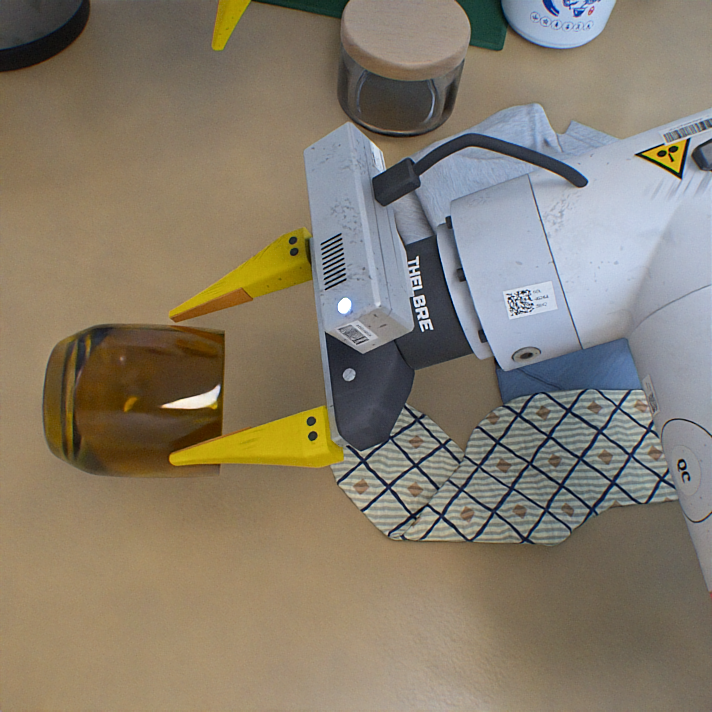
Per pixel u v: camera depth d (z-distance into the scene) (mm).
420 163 302
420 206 609
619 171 306
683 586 494
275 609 471
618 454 526
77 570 474
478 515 489
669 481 521
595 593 488
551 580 490
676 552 504
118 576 474
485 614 477
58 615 461
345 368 349
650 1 780
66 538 483
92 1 726
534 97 702
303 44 716
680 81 725
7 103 657
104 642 456
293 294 582
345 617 471
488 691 456
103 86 674
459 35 610
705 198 291
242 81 688
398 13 619
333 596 477
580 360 561
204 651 457
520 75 715
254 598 473
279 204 623
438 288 333
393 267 300
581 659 468
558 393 544
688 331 284
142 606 467
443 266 330
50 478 501
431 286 334
